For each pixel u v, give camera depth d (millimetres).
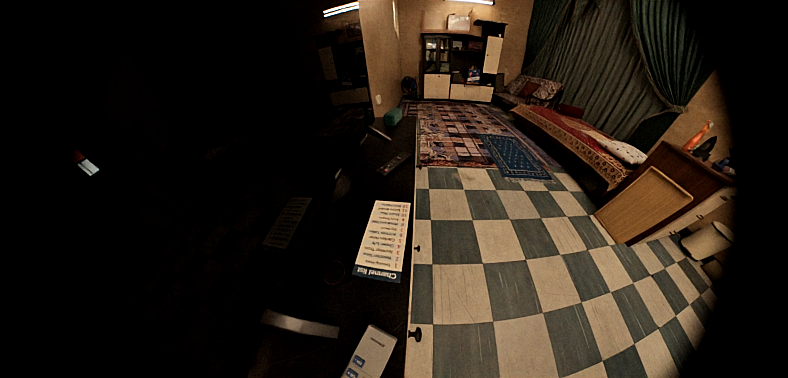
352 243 322
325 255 299
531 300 525
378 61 1335
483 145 1654
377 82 1369
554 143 1374
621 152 648
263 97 156
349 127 457
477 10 2123
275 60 158
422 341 478
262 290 152
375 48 1190
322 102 301
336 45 310
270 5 115
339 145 402
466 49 2568
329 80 313
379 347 163
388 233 338
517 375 318
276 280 181
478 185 1159
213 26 65
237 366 81
